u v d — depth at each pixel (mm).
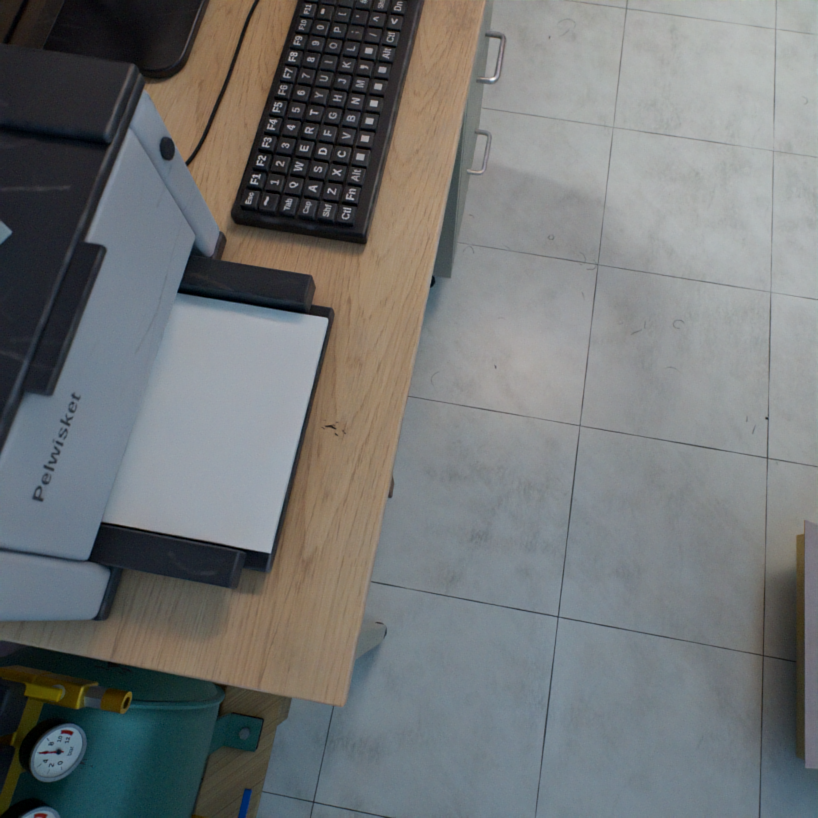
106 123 396
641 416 1345
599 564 1254
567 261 1457
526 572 1250
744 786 1137
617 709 1176
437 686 1188
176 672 497
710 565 1253
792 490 1297
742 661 1200
